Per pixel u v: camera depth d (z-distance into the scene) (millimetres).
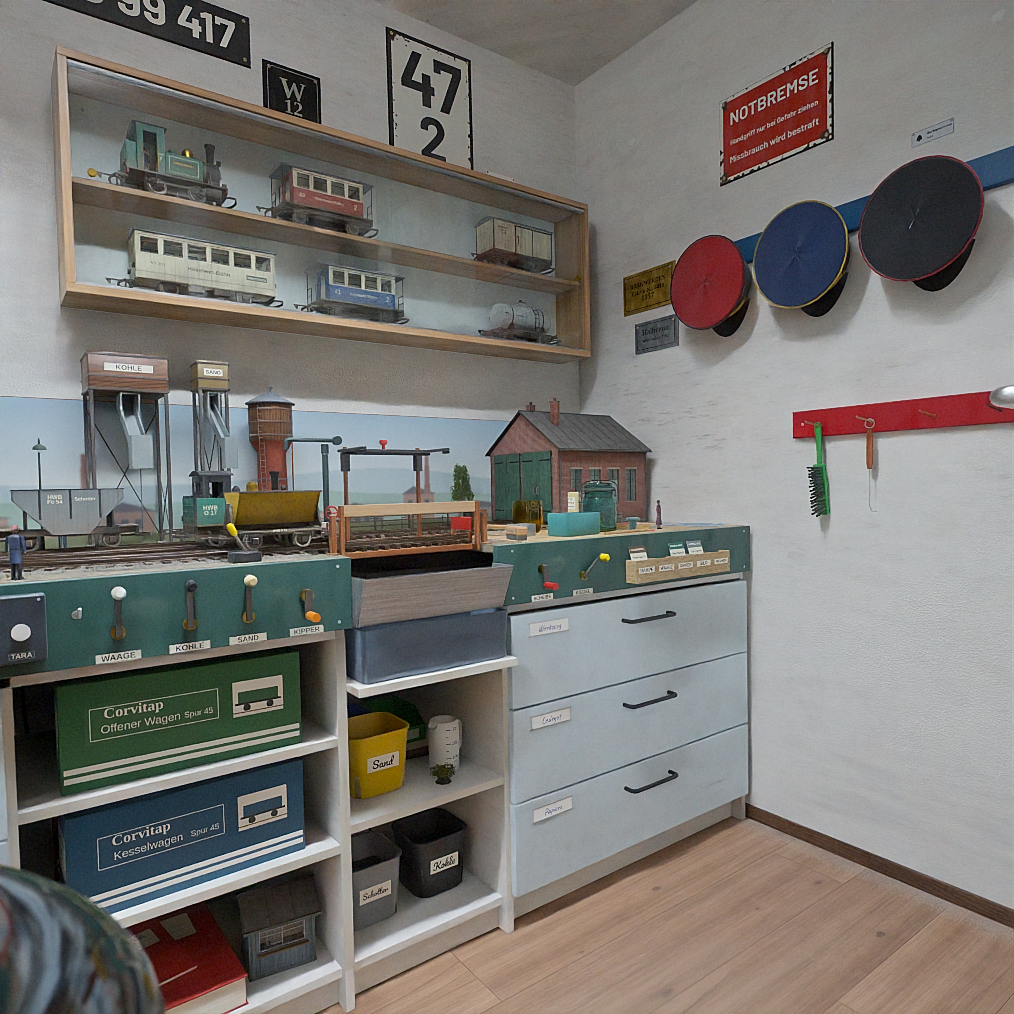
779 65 1892
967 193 1456
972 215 1449
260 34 1875
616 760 1698
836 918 1566
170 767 1155
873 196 1603
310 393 1970
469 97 2261
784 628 1941
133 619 1072
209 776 1167
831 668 1836
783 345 1912
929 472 1629
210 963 1264
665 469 2259
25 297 1578
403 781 1479
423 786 1485
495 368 2344
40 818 1028
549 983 1380
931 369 1617
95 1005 187
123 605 1063
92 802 1067
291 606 1216
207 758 1187
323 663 1341
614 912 1605
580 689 1626
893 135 1665
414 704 1806
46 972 203
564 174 2511
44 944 222
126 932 248
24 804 1045
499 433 2351
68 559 1172
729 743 1961
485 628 1432
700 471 2149
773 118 1905
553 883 1656
